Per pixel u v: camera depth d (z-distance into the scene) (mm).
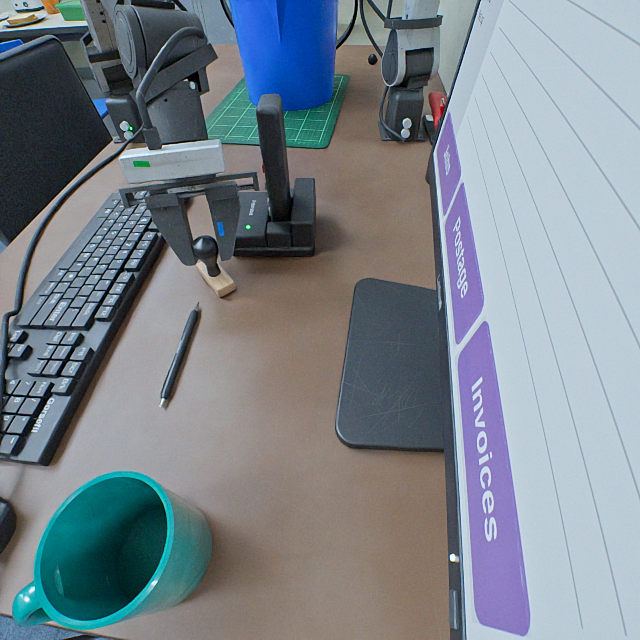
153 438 326
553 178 143
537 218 152
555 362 123
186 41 310
